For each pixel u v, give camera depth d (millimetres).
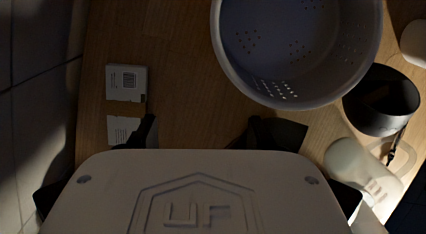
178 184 91
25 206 322
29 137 304
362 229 430
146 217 76
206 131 433
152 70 386
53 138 376
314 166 110
